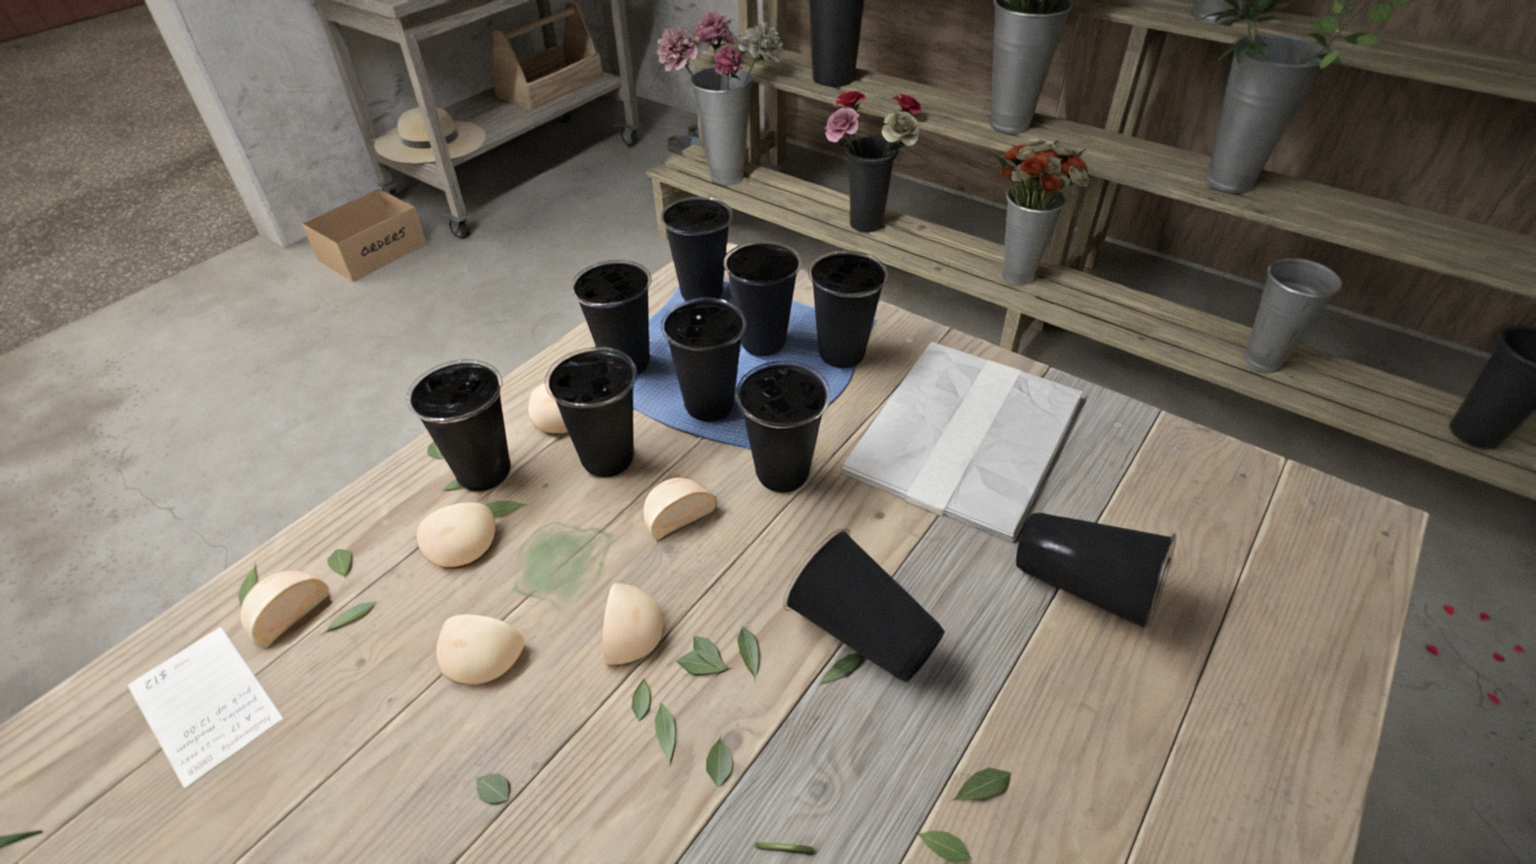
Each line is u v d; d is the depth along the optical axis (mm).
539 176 3403
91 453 2293
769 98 3260
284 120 2871
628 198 3259
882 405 1049
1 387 2502
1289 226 2011
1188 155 2262
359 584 866
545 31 3481
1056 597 840
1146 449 986
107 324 2722
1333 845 667
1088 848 669
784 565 874
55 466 2260
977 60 2881
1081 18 2608
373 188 3236
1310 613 821
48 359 2595
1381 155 2345
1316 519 906
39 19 4720
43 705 774
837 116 2315
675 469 976
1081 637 806
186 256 3012
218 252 3027
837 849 671
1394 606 825
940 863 662
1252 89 1931
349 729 752
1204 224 2738
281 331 2678
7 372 2553
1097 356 2516
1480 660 1770
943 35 2903
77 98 4062
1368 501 923
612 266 1054
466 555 868
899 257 2471
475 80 3407
